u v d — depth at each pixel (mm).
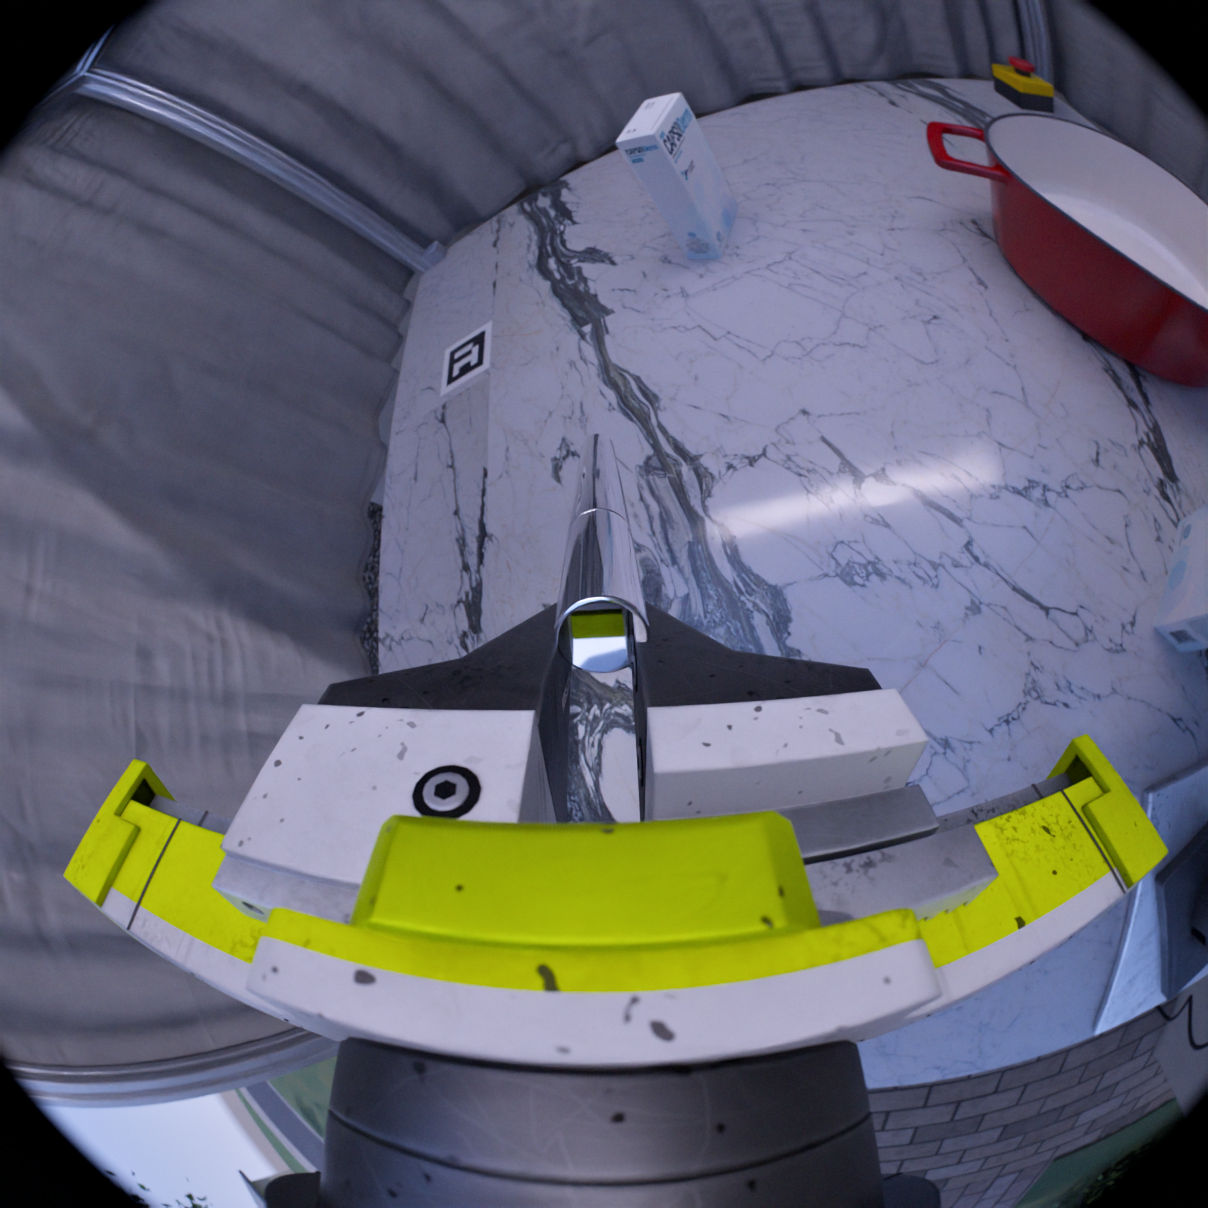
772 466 312
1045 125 111
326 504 483
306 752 53
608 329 403
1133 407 174
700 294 361
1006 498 231
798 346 313
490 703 66
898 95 268
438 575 455
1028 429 224
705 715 60
